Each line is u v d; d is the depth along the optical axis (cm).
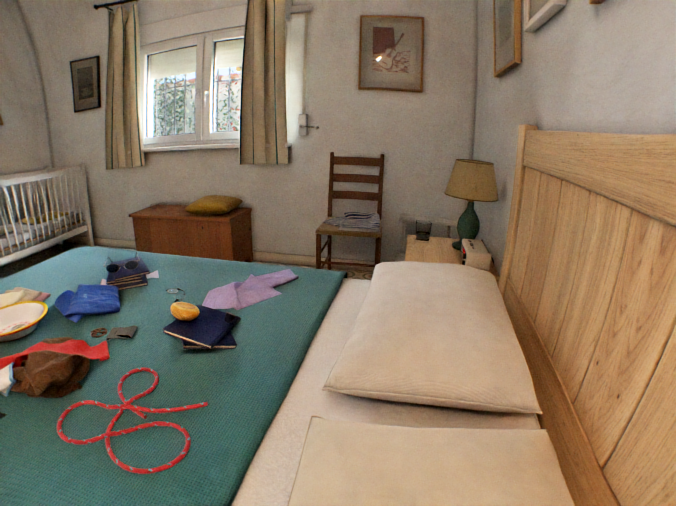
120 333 85.9
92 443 52.1
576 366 64.4
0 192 268.8
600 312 57.6
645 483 37.4
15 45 270.2
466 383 62.3
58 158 322.7
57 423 54.7
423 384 63.7
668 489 34.4
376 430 49.9
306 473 42.8
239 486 49.5
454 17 221.0
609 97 61.0
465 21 220.6
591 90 68.8
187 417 62.7
